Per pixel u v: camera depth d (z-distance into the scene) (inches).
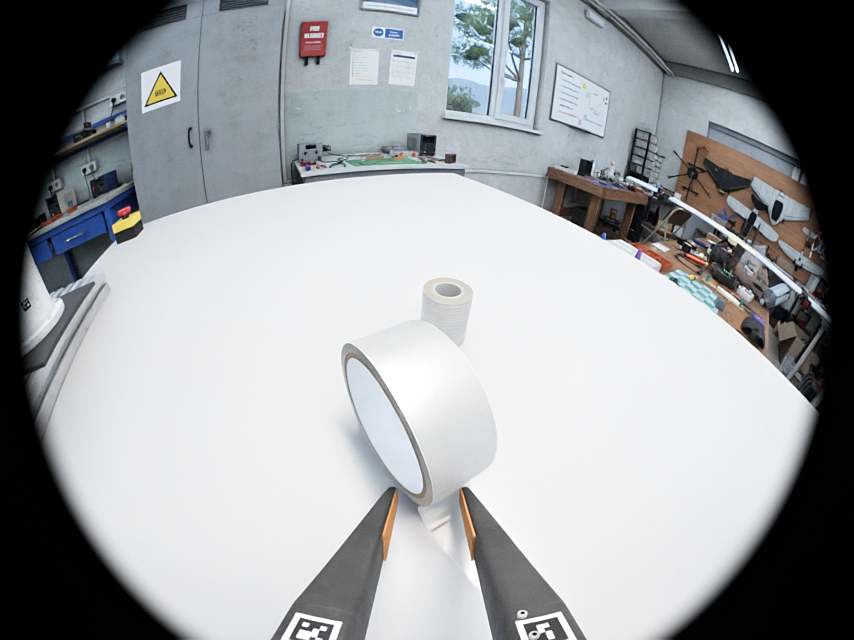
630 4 52.04
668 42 71.27
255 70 38.92
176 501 4.72
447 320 9.57
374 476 6.52
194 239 17.53
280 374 8.80
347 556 3.05
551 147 106.47
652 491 5.84
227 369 8.63
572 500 6.02
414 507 5.95
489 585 2.52
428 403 4.37
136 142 33.13
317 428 7.43
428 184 31.31
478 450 4.66
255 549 4.47
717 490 5.20
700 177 112.35
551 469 6.80
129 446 5.35
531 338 11.15
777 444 5.70
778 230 72.85
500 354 10.34
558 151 109.16
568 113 98.39
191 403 7.26
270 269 14.12
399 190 28.15
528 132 97.94
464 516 4.83
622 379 9.51
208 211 23.19
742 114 68.41
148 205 42.39
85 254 47.02
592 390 9.08
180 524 4.28
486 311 12.37
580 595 3.91
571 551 4.90
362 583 2.49
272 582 3.94
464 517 4.82
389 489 5.80
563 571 4.51
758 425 6.82
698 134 101.40
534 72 84.05
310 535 5.07
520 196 115.00
